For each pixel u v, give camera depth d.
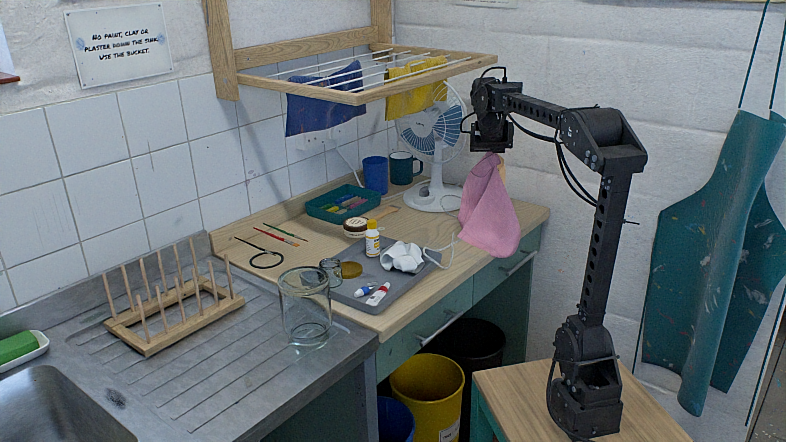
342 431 1.506
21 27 1.148
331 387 1.468
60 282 1.319
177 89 1.423
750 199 1.339
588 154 0.929
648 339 1.766
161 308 1.232
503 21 1.734
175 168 1.471
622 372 1.255
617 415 1.087
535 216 1.776
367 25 1.891
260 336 1.279
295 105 1.479
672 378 1.785
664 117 1.544
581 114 0.961
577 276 1.869
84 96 1.271
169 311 1.369
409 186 2.015
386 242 1.609
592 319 1.054
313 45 1.681
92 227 1.344
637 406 1.164
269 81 1.395
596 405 1.069
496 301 2.072
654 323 1.731
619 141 0.980
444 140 1.833
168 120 1.425
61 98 1.235
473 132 1.485
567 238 1.844
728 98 1.436
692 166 1.541
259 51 1.543
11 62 1.158
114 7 1.266
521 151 1.844
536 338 2.056
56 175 1.256
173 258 1.510
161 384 1.142
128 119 1.348
